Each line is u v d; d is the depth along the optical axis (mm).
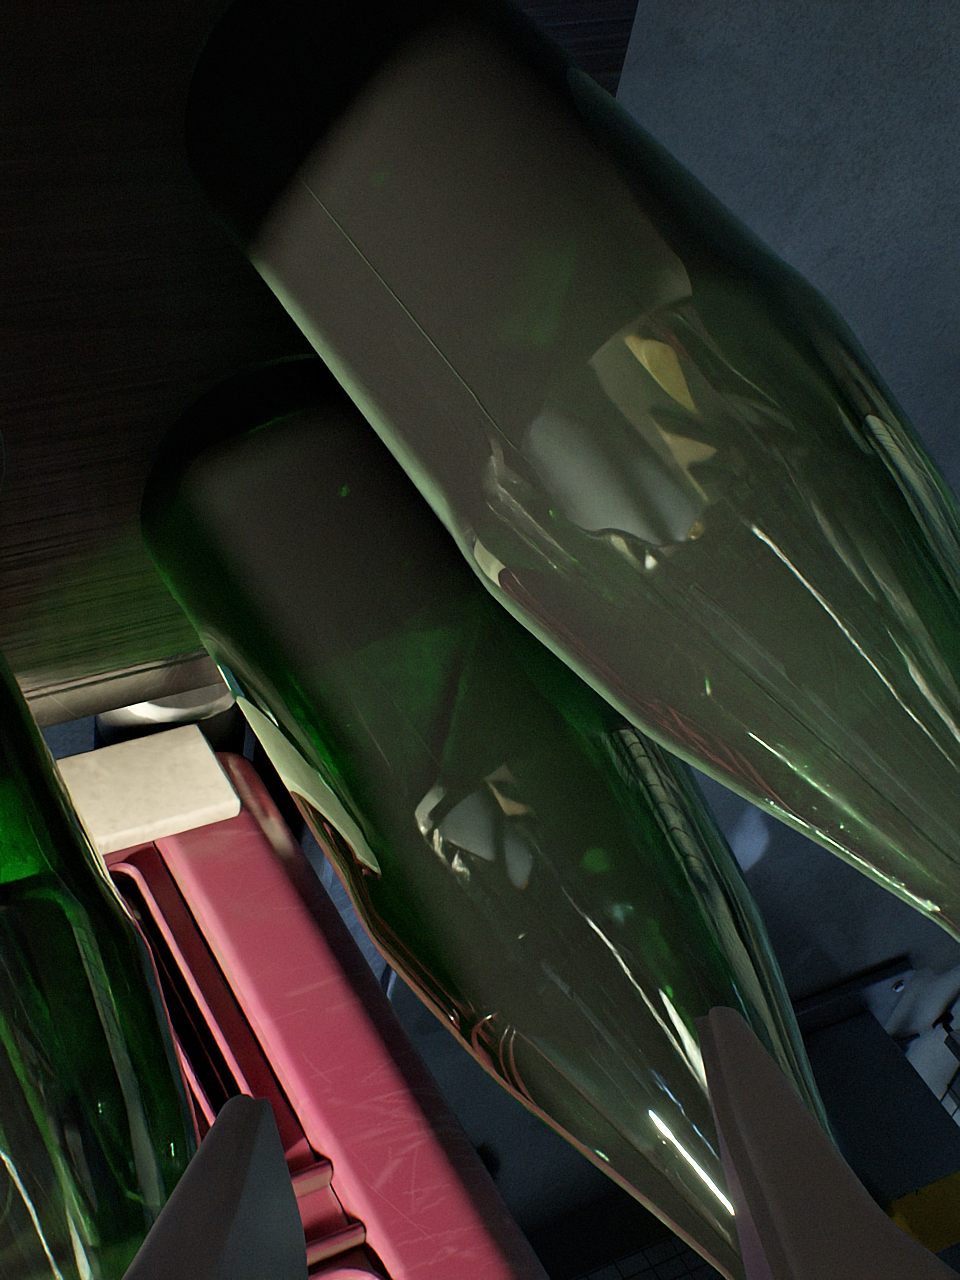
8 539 509
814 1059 2795
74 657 553
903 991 2906
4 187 432
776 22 1402
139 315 477
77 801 558
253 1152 123
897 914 2735
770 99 1455
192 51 431
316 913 559
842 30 1441
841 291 1663
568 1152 2763
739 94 1435
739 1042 122
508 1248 493
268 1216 123
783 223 1563
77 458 500
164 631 564
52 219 445
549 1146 2712
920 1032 3145
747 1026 124
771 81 1442
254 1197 120
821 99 1482
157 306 478
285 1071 520
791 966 2679
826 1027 2842
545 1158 2736
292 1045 524
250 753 662
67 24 412
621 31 488
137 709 598
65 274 457
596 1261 2898
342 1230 489
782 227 1566
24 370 472
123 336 479
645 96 1390
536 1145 2686
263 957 543
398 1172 501
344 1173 499
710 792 2197
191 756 578
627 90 1378
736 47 1400
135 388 493
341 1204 507
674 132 1430
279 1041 524
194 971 548
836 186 1562
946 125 1576
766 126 1473
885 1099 2765
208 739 610
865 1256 97
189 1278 109
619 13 484
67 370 478
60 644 547
